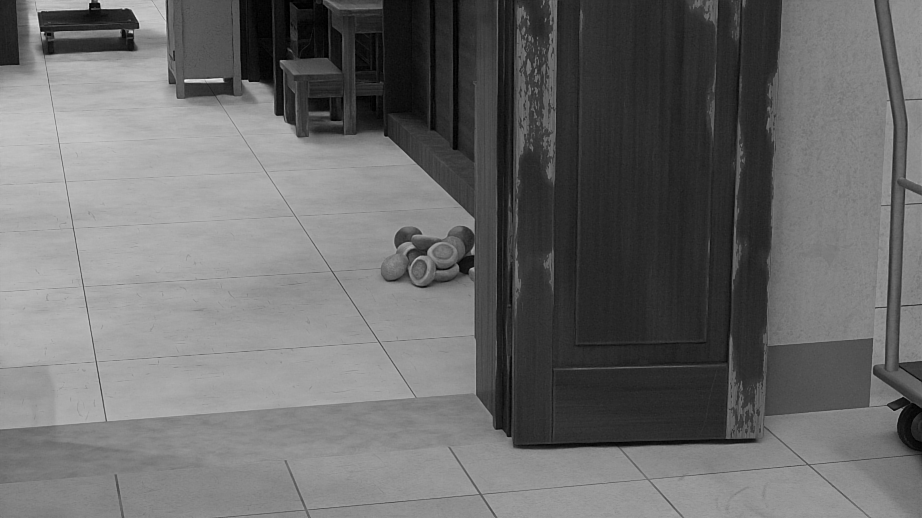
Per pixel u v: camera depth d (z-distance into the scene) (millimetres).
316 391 3747
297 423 3550
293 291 4456
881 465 3349
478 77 3539
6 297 4406
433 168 5631
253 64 7357
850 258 3563
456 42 5601
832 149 3498
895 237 3315
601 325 3381
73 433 3496
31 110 6784
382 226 5080
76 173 5739
